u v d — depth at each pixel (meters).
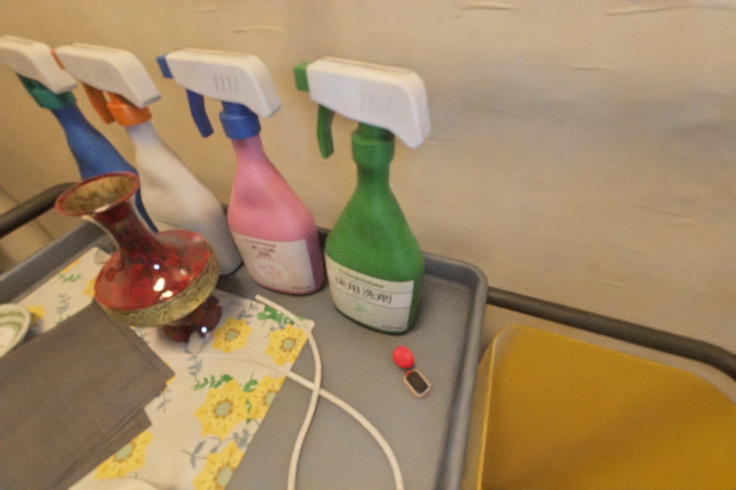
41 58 0.310
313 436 0.294
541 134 0.299
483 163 0.340
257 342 0.364
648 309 0.386
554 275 0.405
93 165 0.387
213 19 0.345
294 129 0.404
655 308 0.381
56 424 0.307
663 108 0.253
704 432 0.321
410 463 0.275
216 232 0.389
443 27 0.272
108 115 0.326
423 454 0.279
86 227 0.487
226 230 0.403
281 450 0.287
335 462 0.278
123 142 0.565
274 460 0.282
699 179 0.276
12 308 0.390
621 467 0.423
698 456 0.321
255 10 0.322
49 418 0.311
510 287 0.448
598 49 0.244
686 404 0.337
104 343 0.368
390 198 0.257
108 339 0.371
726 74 0.227
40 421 0.310
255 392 0.324
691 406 0.333
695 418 0.331
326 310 0.391
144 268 0.292
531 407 0.479
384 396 0.316
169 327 0.370
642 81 0.247
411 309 0.329
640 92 0.252
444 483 0.238
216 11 0.338
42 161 0.739
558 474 0.563
